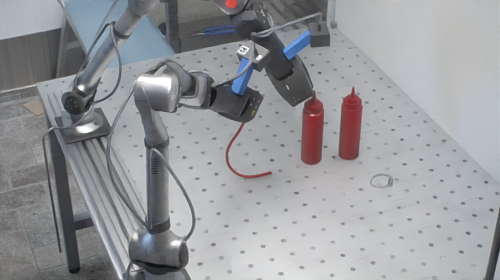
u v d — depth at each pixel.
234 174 2.364
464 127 2.430
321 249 2.129
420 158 2.425
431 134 2.516
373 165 2.398
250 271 2.068
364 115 2.592
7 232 3.284
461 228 2.190
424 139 2.496
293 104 2.270
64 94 2.374
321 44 2.189
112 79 2.747
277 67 2.241
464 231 2.181
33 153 3.686
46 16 3.875
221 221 2.211
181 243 1.895
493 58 2.236
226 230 2.183
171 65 1.799
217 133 2.516
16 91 3.993
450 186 2.325
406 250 2.126
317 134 2.344
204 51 2.887
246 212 2.239
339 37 2.966
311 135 2.344
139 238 1.897
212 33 4.093
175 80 1.753
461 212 2.240
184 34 4.104
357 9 2.856
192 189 2.312
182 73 1.852
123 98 2.660
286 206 2.258
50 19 3.890
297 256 2.109
